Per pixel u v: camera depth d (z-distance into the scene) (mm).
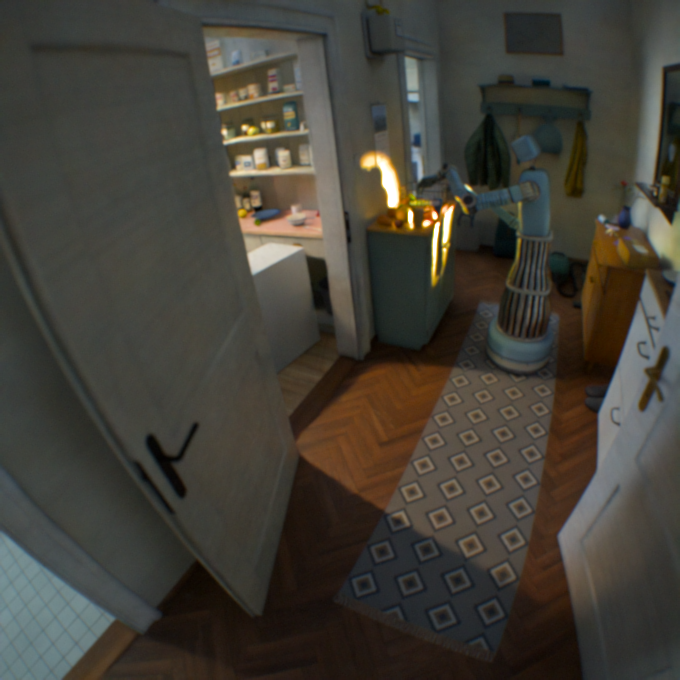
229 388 1262
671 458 779
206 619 1378
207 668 1192
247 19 1195
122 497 1202
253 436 1491
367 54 2020
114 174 711
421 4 2641
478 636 1195
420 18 2670
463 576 1424
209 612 1406
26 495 860
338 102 1873
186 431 978
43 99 491
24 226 485
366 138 2252
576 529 1296
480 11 2803
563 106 2958
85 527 1070
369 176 2385
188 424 991
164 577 1424
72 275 599
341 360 2799
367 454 2078
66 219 575
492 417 2155
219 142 1176
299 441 2216
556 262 3246
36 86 457
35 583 1468
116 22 610
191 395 1042
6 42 369
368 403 2409
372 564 1541
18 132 443
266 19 1278
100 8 551
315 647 1259
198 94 1013
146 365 842
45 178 516
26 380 862
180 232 992
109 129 677
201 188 1100
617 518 1019
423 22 2741
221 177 1204
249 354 1449
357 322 2605
